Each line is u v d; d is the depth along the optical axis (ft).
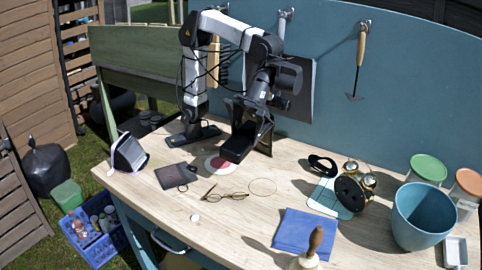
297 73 2.200
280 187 2.619
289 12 2.683
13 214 3.949
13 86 5.790
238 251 1.980
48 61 6.612
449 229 1.621
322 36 2.623
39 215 4.593
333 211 2.307
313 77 2.642
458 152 2.225
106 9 22.439
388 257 1.822
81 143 8.272
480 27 2.200
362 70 2.541
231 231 2.154
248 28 2.289
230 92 3.568
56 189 5.408
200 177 2.740
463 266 1.501
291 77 2.222
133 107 9.660
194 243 2.067
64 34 7.652
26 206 4.231
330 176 2.661
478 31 2.249
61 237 4.974
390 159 2.731
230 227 2.192
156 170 2.797
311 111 2.810
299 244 2.005
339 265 1.821
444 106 2.172
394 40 2.231
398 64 2.304
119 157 2.687
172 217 2.265
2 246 3.680
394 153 2.678
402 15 2.082
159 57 5.139
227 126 3.616
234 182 2.683
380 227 2.109
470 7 2.160
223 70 3.320
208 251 2.002
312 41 2.705
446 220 1.756
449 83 2.060
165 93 5.631
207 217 2.283
